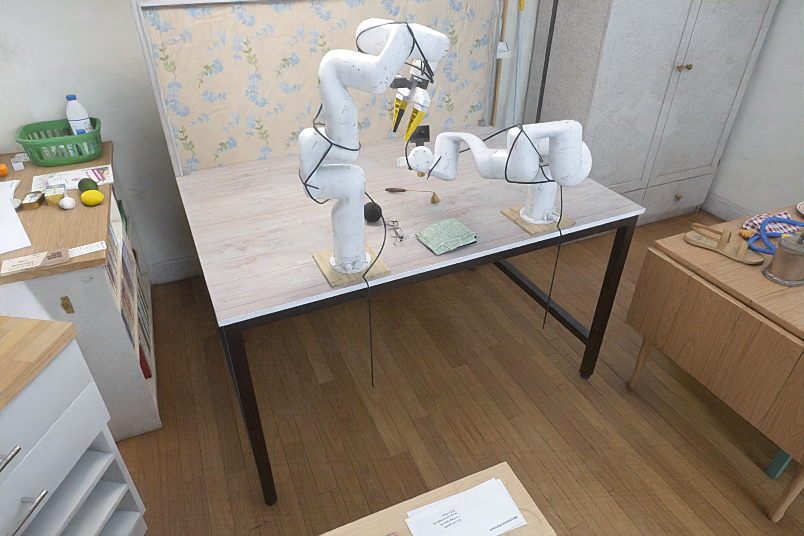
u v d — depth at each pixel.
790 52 3.085
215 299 1.477
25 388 1.200
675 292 1.920
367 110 2.402
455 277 3.101
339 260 1.568
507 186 2.093
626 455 2.084
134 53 2.424
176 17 1.907
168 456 2.078
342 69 1.272
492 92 2.604
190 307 2.862
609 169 3.189
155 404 2.181
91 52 2.359
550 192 1.766
